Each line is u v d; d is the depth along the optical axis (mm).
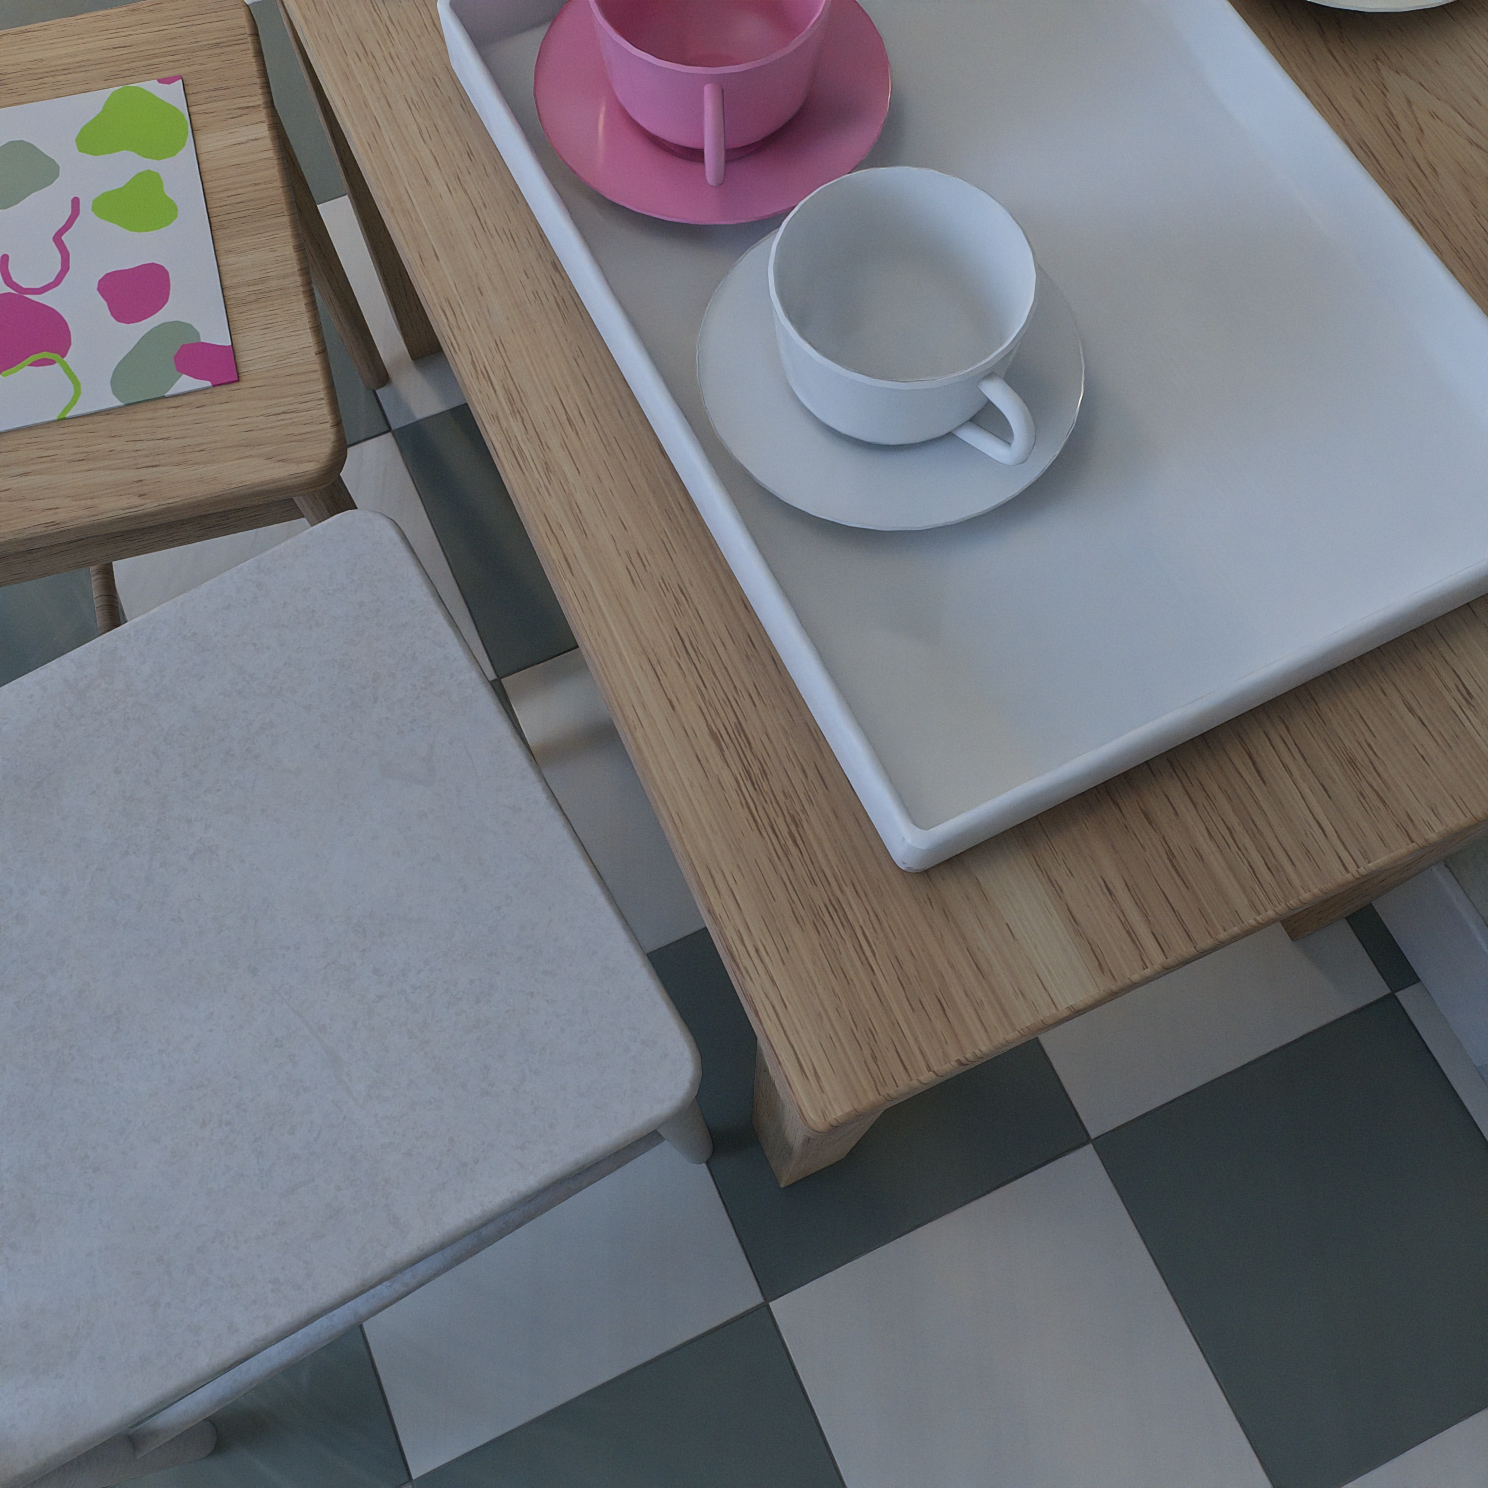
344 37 633
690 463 522
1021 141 608
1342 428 557
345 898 794
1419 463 552
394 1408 1115
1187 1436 1112
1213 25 606
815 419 543
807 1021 479
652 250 586
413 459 1423
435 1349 1130
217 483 889
